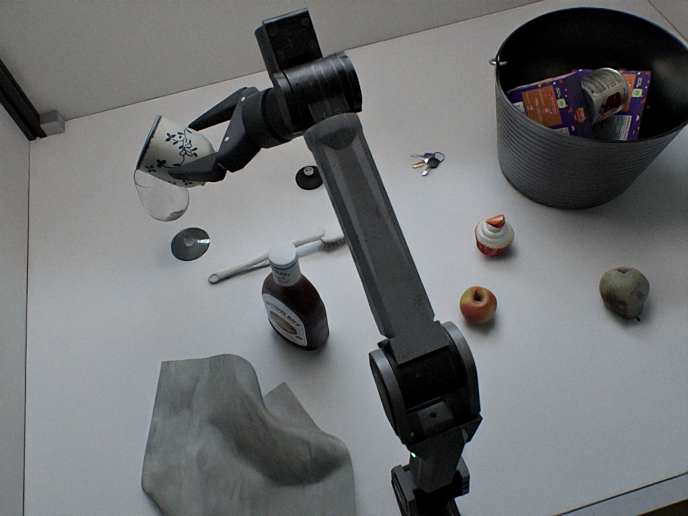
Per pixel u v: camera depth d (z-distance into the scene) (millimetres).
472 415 553
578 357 944
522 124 953
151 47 1246
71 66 1231
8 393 935
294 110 525
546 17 1059
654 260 1027
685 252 1031
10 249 1077
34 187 1235
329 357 978
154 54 1262
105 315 1055
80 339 1033
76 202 1203
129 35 1210
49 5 1116
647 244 1045
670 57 1021
